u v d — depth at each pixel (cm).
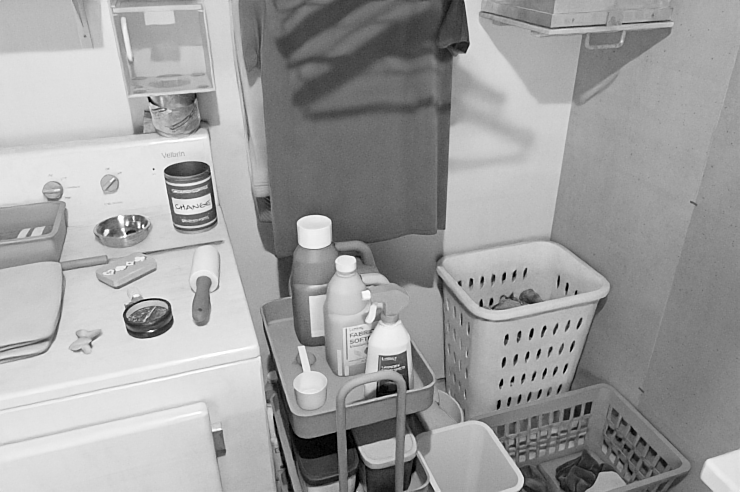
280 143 126.8
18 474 90.8
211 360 96.5
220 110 154.1
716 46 134.9
